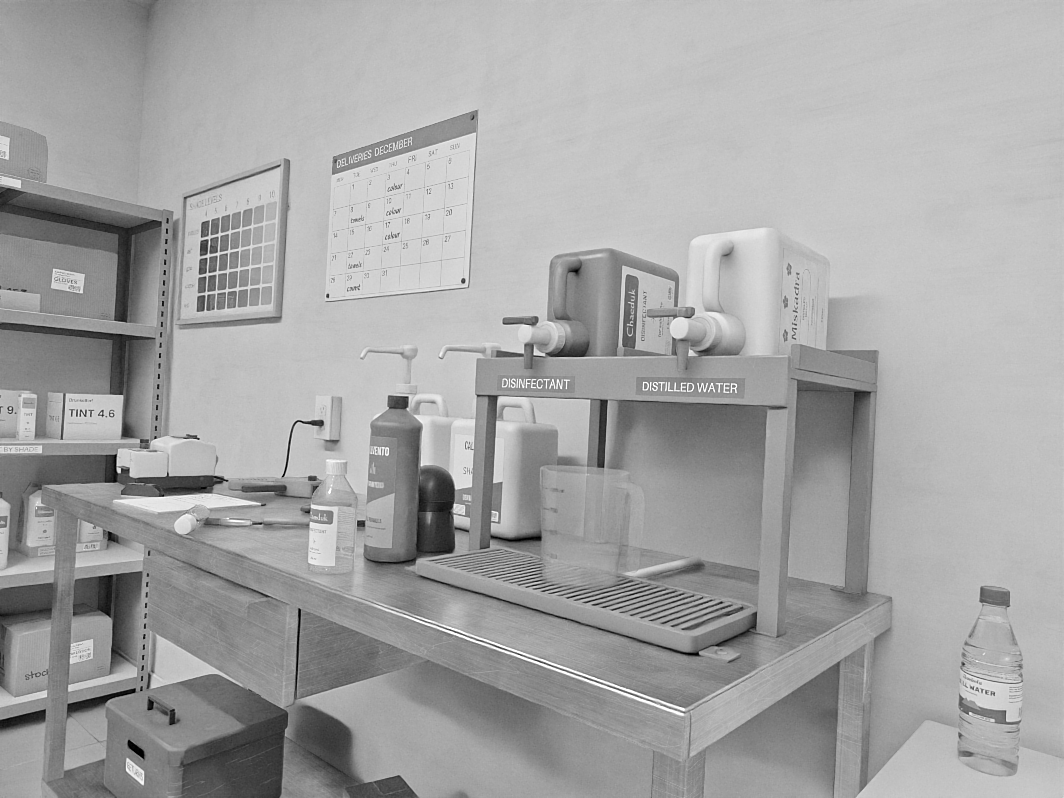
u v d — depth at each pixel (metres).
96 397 2.656
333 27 2.107
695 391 0.900
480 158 1.684
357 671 1.128
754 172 1.242
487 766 1.594
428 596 0.928
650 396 0.943
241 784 1.642
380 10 1.961
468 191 1.701
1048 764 0.903
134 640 2.857
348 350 1.996
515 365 1.100
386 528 1.104
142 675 2.678
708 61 1.308
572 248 1.496
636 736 0.642
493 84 1.666
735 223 1.261
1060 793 0.832
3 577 2.351
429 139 1.801
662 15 1.375
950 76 1.051
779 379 0.831
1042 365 0.966
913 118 1.081
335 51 2.095
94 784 1.742
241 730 1.633
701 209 1.305
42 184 2.394
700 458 1.287
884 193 1.104
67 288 2.631
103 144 2.915
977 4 1.032
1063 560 0.943
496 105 1.657
